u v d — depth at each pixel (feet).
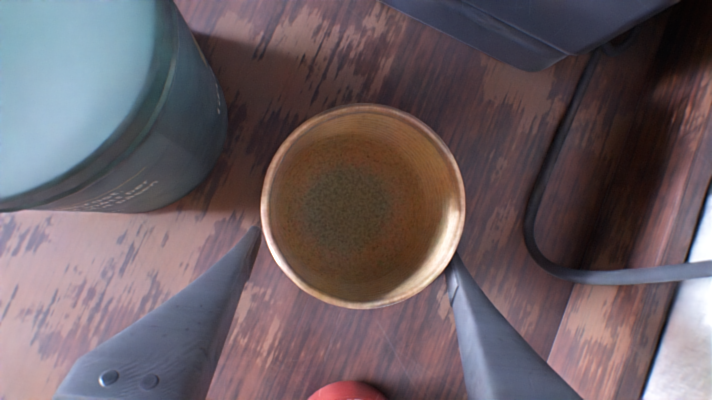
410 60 0.899
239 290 0.568
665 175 0.813
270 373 0.833
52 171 0.394
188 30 0.566
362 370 0.861
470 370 0.515
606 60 0.972
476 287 0.602
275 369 0.835
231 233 0.831
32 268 0.775
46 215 0.782
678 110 0.848
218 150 0.800
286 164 0.717
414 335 0.880
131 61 0.408
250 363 0.828
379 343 0.868
